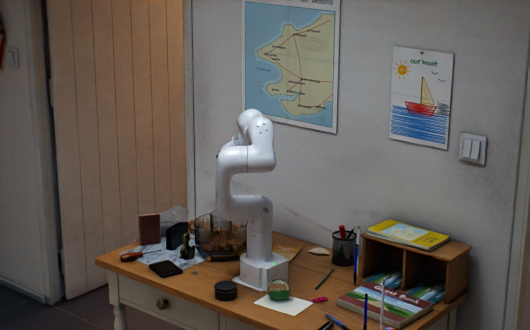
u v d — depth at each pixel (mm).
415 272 2796
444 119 2698
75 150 4174
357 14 2814
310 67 2972
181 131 4722
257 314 2591
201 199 3454
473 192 2698
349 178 2981
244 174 3280
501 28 2521
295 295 2716
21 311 4216
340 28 2866
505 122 2580
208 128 3342
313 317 2577
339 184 3013
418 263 2801
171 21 4506
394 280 2820
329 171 3028
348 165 2971
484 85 2595
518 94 2535
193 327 2787
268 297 2698
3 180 4293
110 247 4474
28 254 4302
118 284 2980
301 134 3068
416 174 2812
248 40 3115
